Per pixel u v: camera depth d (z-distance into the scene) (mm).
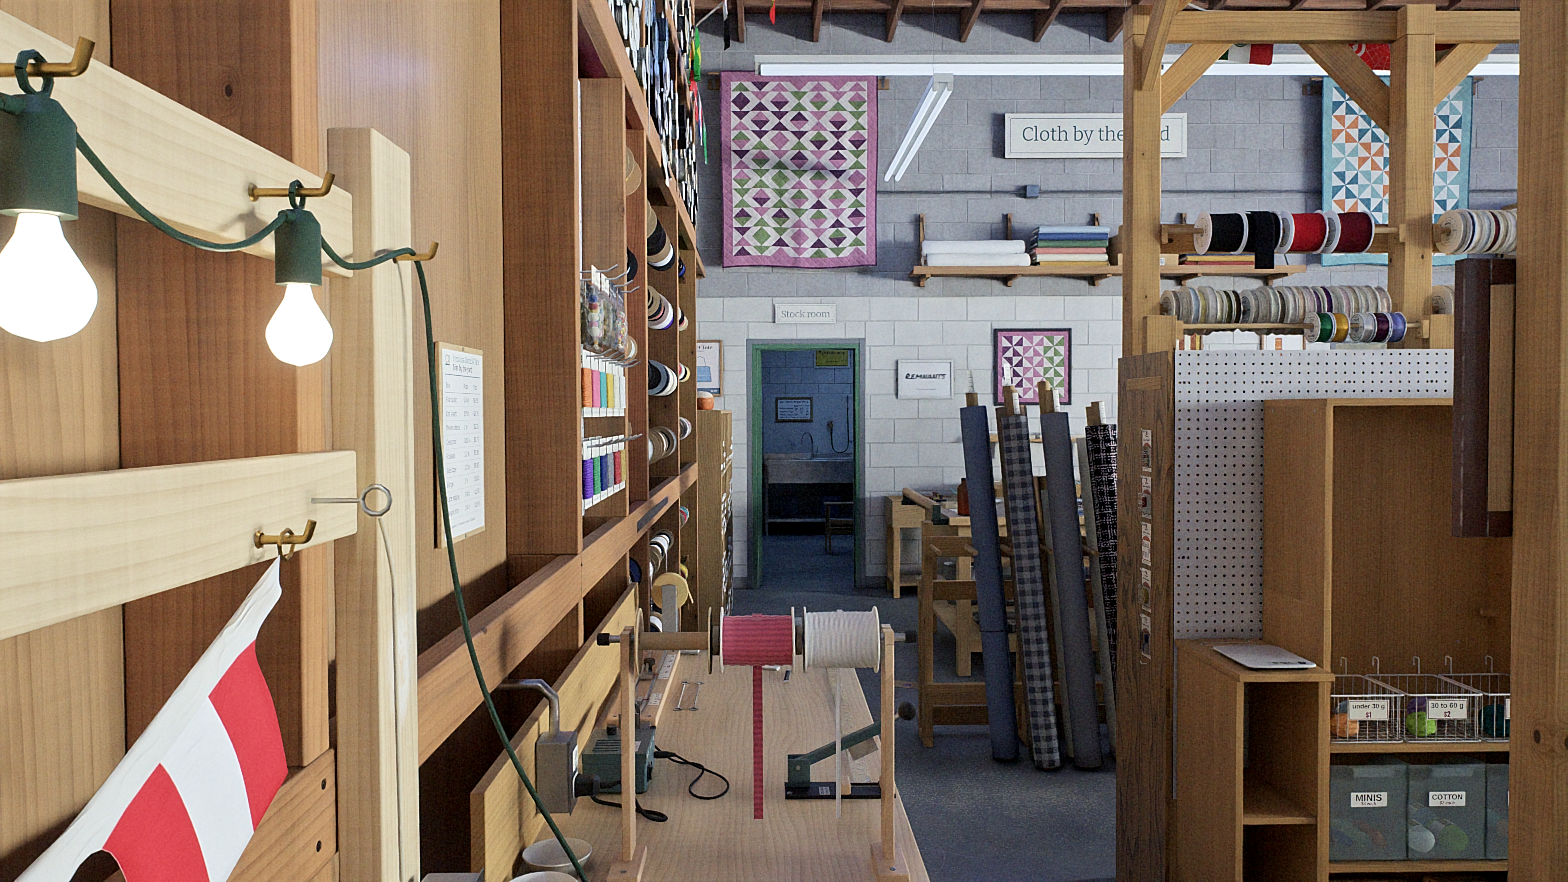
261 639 790
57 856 462
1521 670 1581
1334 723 2693
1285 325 3132
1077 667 4406
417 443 1463
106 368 771
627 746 1368
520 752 1398
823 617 1378
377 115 1318
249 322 783
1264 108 8865
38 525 468
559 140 1946
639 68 2975
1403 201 3251
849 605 8155
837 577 9522
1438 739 2681
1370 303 3227
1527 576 1568
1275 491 2866
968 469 4584
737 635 1362
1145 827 3113
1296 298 3224
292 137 780
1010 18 8818
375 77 1311
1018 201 8860
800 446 12981
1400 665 2943
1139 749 3159
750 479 8895
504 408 1957
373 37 1305
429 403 1517
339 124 1199
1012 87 8834
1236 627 2945
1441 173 8782
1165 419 2941
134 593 539
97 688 758
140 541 544
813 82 8686
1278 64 6557
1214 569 2940
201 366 784
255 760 614
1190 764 2853
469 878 904
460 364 1628
